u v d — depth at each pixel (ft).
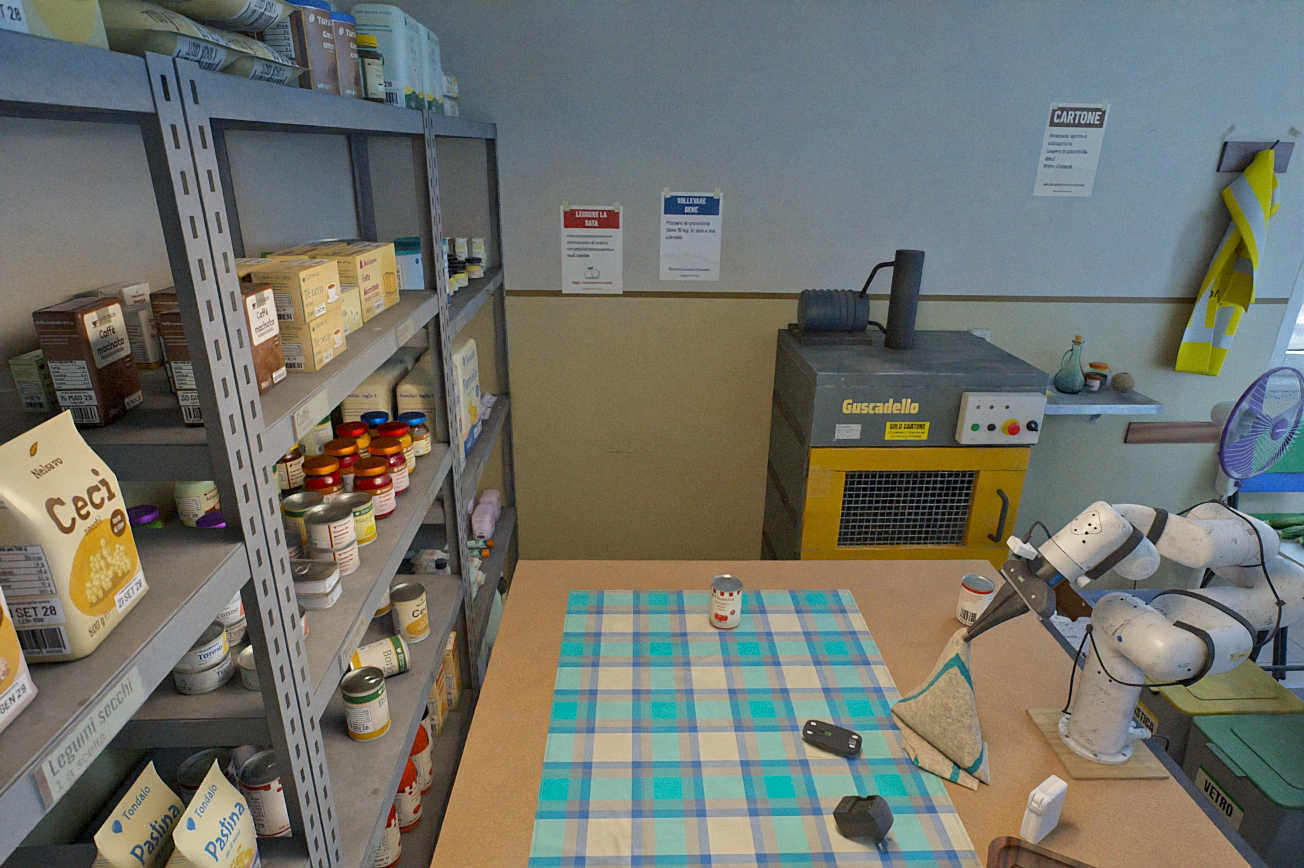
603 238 8.475
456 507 5.882
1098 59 8.105
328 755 4.338
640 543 9.898
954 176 8.455
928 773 4.456
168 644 2.104
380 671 4.511
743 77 7.966
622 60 7.841
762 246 8.612
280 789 3.755
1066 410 8.705
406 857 5.043
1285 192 8.740
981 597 5.728
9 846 1.564
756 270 8.706
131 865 2.587
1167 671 4.037
